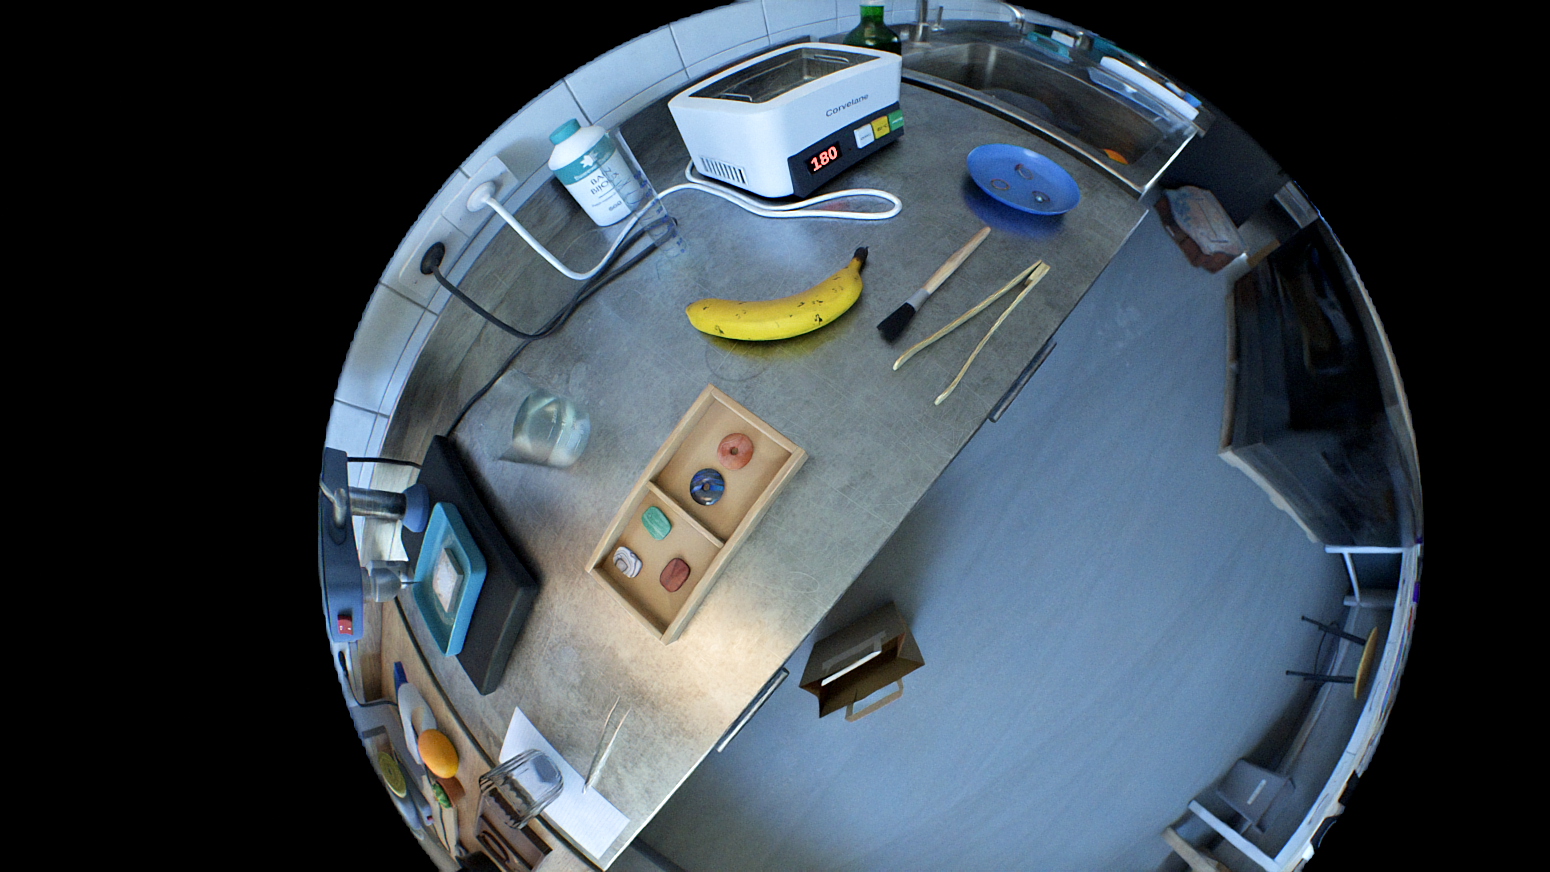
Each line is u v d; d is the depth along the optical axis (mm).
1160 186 1288
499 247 272
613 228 344
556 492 335
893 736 1216
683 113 220
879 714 1218
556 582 332
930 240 342
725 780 1210
